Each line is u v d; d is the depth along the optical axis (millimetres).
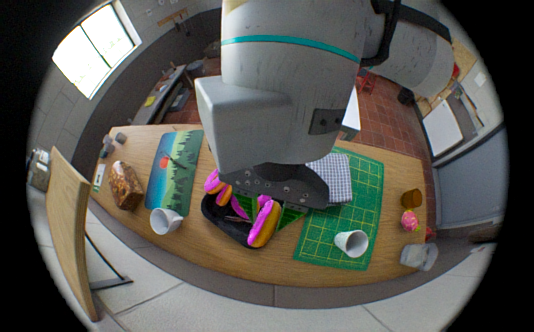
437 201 1134
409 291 207
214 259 428
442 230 886
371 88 1826
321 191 153
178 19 1232
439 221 1031
